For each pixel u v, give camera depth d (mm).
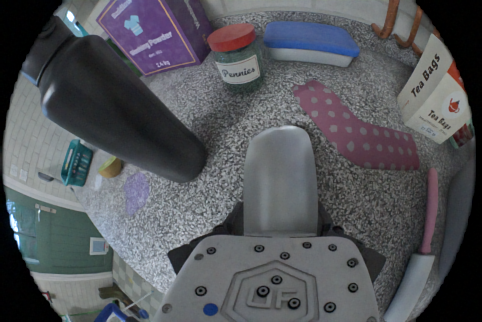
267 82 235
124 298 934
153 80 359
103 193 259
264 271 56
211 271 59
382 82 177
